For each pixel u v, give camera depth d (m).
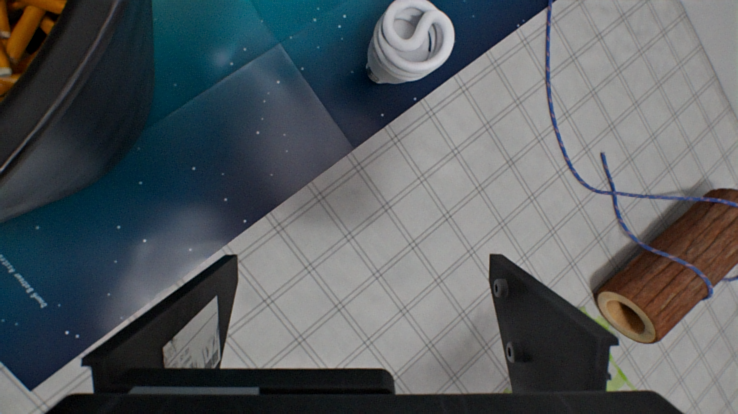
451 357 0.420
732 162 0.534
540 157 0.446
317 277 0.379
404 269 0.403
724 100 0.528
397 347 0.403
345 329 0.387
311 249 0.377
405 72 0.308
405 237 0.403
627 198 0.483
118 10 0.096
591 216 0.468
